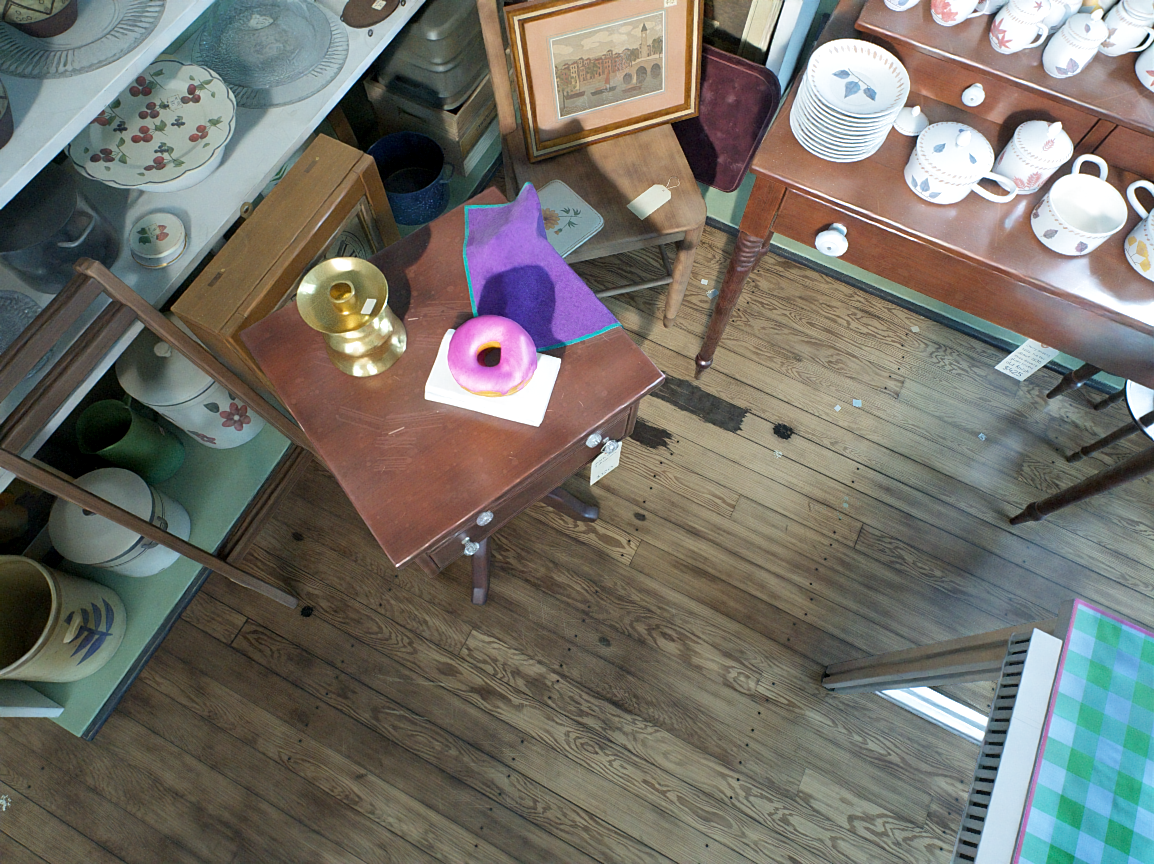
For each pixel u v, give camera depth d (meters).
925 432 1.727
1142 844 0.681
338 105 1.740
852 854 1.390
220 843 1.370
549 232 1.383
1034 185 1.033
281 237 1.162
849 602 1.571
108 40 0.981
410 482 0.898
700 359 1.658
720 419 1.726
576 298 1.000
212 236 1.197
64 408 1.078
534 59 1.314
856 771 1.445
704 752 1.451
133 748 1.428
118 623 1.465
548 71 1.339
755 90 1.731
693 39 1.384
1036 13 0.973
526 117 1.373
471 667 1.501
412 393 0.944
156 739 1.435
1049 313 1.061
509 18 1.233
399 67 1.732
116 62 0.966
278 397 1.296
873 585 1.586
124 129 1.157
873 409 1.746
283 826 1.384
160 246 1.160
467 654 1.510
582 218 1.397
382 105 1.854
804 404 1.747
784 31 1.629
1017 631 0.866
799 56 1.961
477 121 1.872
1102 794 0.696
